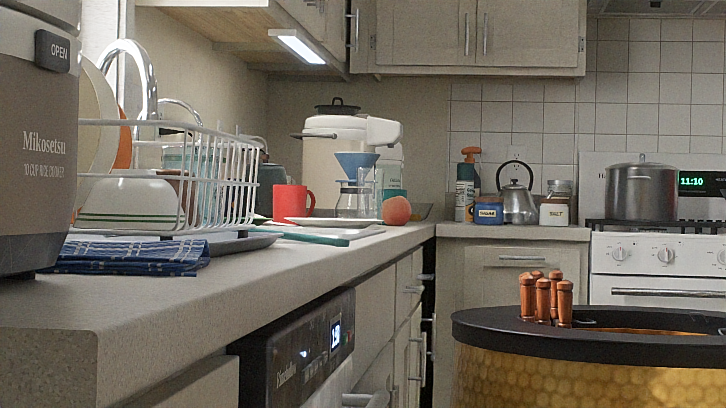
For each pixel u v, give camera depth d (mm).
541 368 1632
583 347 1591
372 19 3861
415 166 4152
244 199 3012
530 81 4109
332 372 1336
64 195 750
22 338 515
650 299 3402
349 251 1431
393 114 4160
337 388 1402
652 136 4058
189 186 1119
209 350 718
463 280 3544
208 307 712
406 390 2869
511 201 3799
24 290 716
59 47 712
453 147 4130
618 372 1578
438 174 4143
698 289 3388
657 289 3345
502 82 4120
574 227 3535
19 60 673
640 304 3405
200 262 966
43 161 710
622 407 1573
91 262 877
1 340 516
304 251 1371
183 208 1271
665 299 3397
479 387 1726
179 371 822
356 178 2905
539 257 3458
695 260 3403
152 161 2797
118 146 1207
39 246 726
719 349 1558
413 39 3834
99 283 788
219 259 1141
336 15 3607
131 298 678
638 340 1584
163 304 645
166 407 717
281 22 2812
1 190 657
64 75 743
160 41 2838
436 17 3827
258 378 958
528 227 3479
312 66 3811
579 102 4084
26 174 686
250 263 1083
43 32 689
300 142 4195
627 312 2041
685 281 3392
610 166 3836
